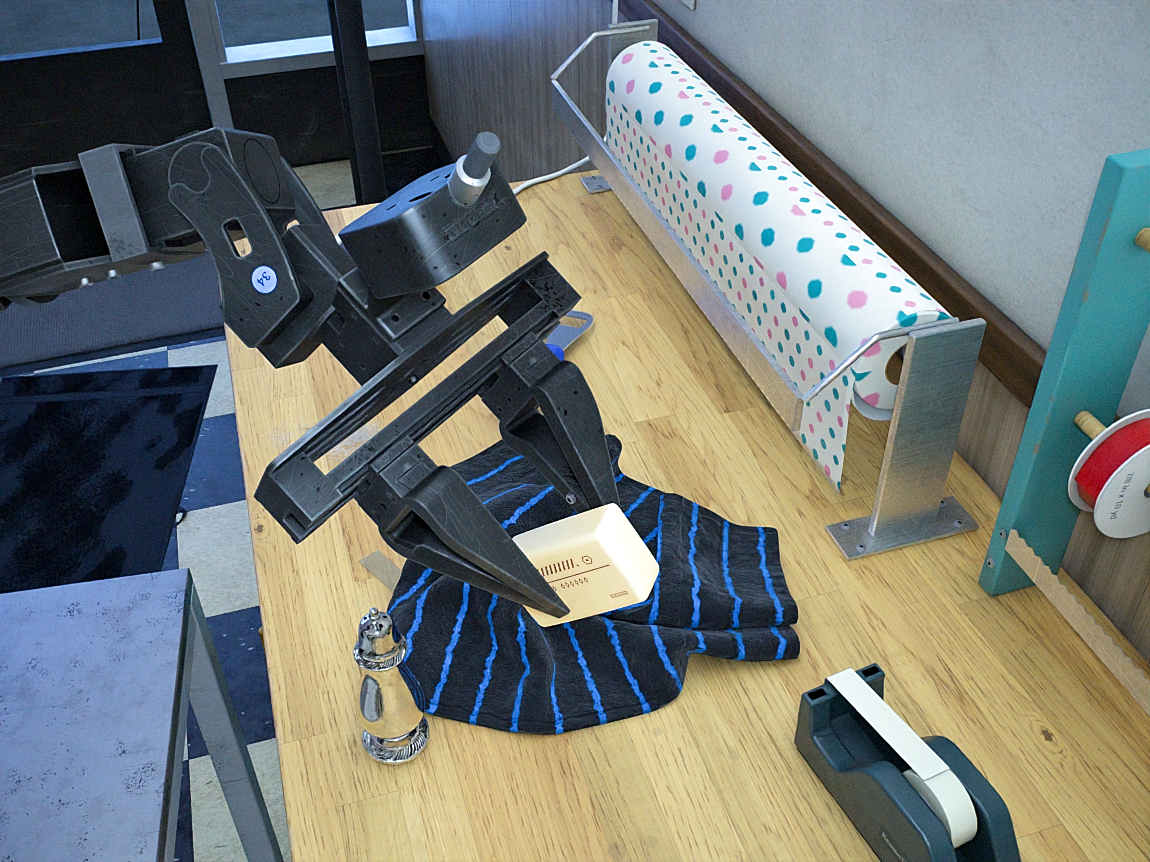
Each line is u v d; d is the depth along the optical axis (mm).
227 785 1140
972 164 924
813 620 856
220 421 2514
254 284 424
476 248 355
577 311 1170
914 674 814
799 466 995
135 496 2320
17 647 921
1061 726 778
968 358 827
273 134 3446
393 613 831
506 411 469
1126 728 776
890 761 736
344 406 401
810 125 1176
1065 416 765
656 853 707
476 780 750
